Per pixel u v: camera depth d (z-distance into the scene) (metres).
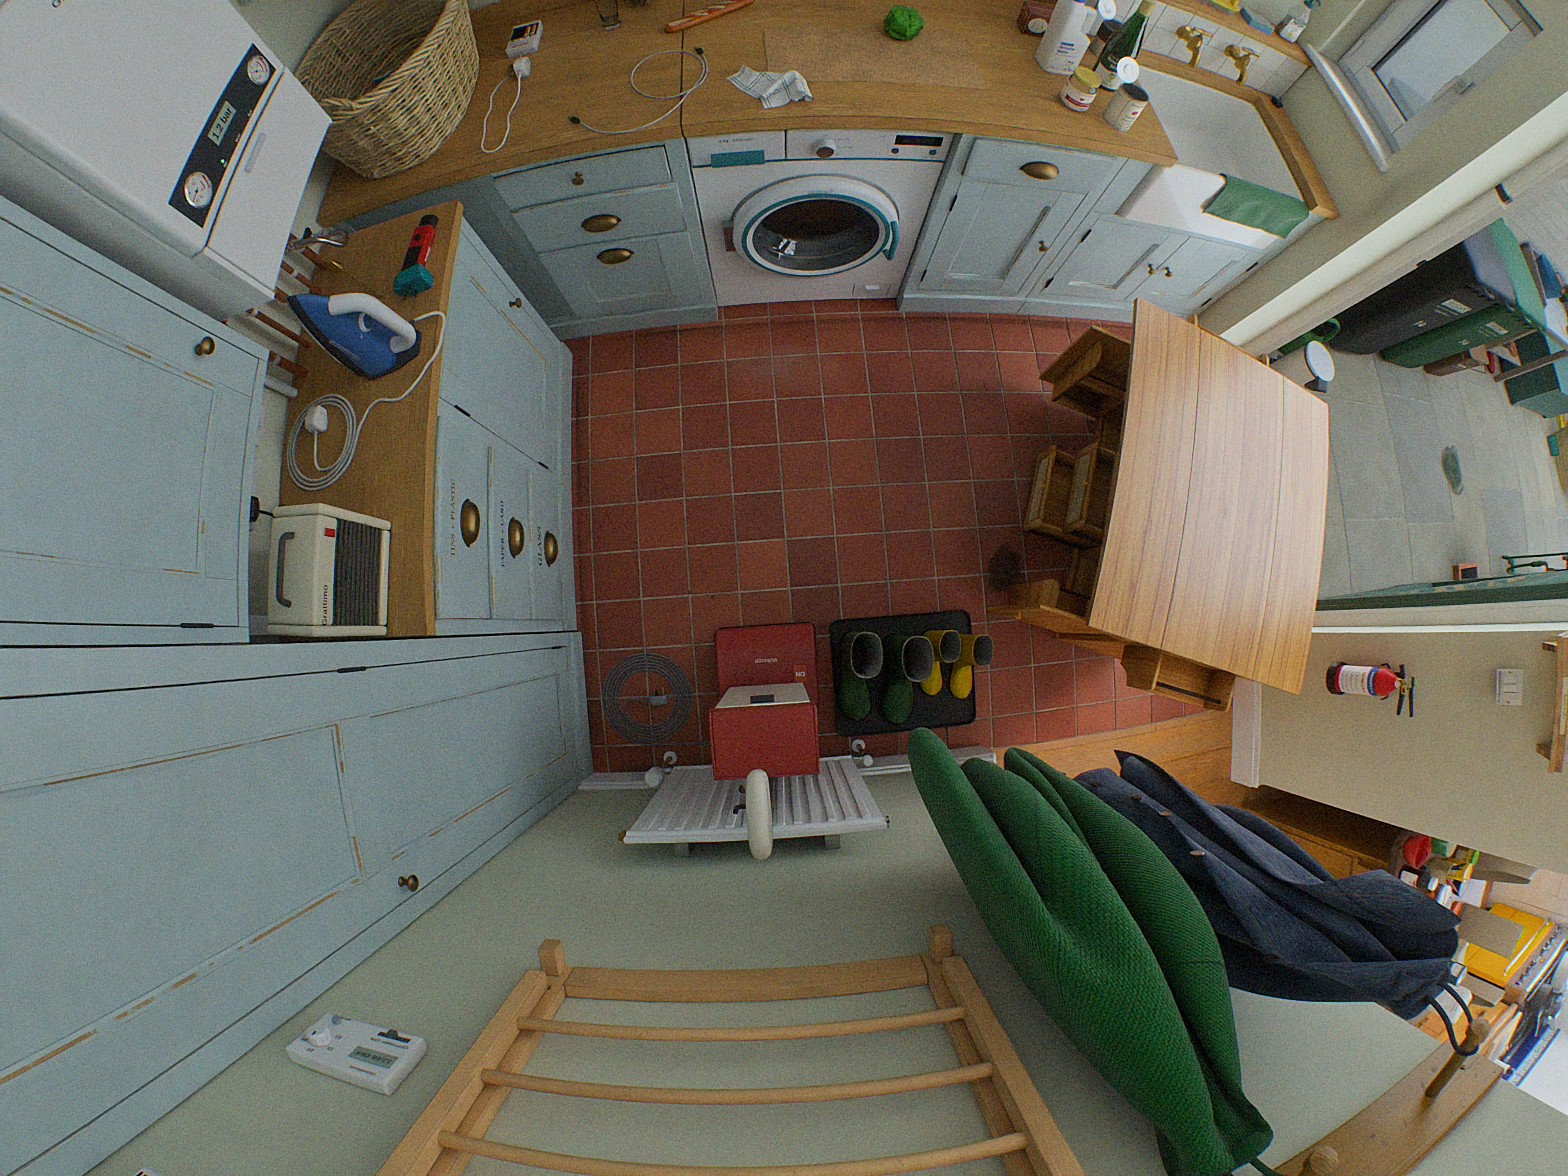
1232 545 1.203
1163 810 0.663
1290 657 1.187
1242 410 1.223
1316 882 0.397
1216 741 1.817
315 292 0.997
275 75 0.483
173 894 0.355
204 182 0.433
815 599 1.851
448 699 1.035
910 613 1.848
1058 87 0.995
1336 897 0.347
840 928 0.803
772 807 0.996
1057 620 1.486
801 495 1.869
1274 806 1.741
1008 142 1.053
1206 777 1.810
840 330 1.900
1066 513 1.632
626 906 0.906
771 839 0.833
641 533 1.863
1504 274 0.893
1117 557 1.202
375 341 0.912
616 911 0.886
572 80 0.996
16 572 0.287
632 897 0.942
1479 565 1.850
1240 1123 0.241
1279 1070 0.302
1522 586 0.740
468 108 0.996
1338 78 0.758
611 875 1.040
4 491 0.266
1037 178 1.132
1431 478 1.877
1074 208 1.284
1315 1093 0.250
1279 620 1.192
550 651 1.596
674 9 1.011
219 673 0.488
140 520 0.499
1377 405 1.899
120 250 0.379
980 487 1.869
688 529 1.864
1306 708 1.445
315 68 0.798
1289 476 1.213
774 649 1.763
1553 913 1.056
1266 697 1.651
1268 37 0.801
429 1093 0.399
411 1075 0.420
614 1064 0.496
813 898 0.915
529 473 1.527
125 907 0.285
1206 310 1.749
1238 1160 0.209
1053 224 1.370
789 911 0.873
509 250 1.360
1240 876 0.464
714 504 1.868
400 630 0.969
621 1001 0.623
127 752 0.337
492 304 1.300
